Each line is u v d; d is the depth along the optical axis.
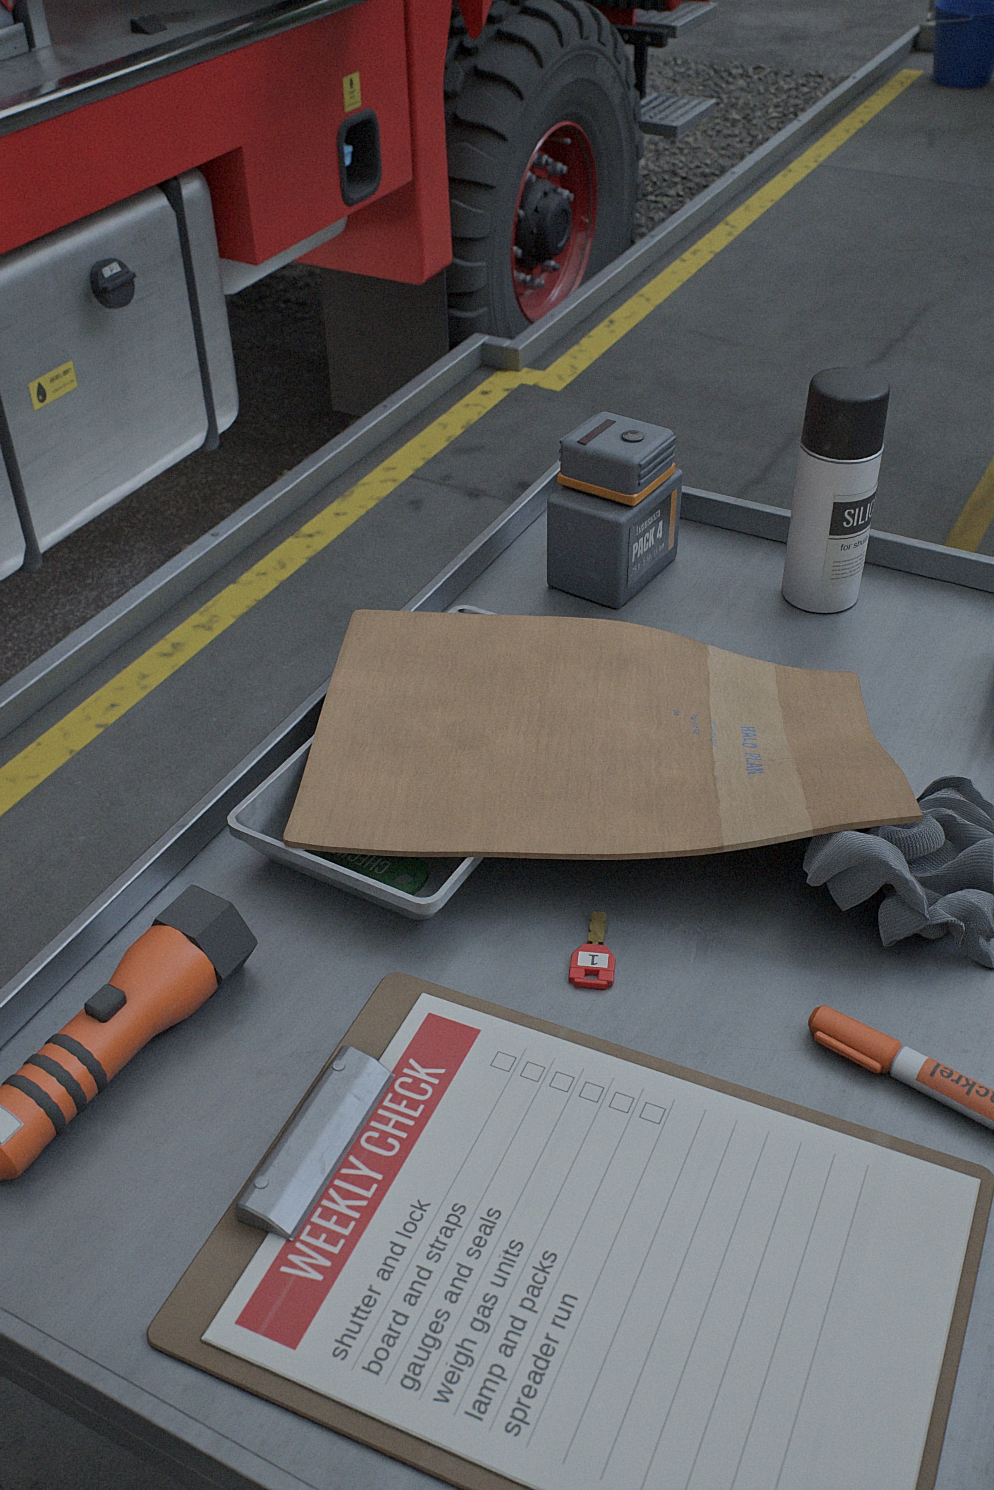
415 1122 0.686
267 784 0.841
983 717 0.937
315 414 4.357
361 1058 0.703
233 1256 0.634
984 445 3.065
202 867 0.837
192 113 2.492
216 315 2.762
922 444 3.073
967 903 0.758
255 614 2.592
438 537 2.796
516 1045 0.722
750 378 3.347
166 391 2.695
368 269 3.400
